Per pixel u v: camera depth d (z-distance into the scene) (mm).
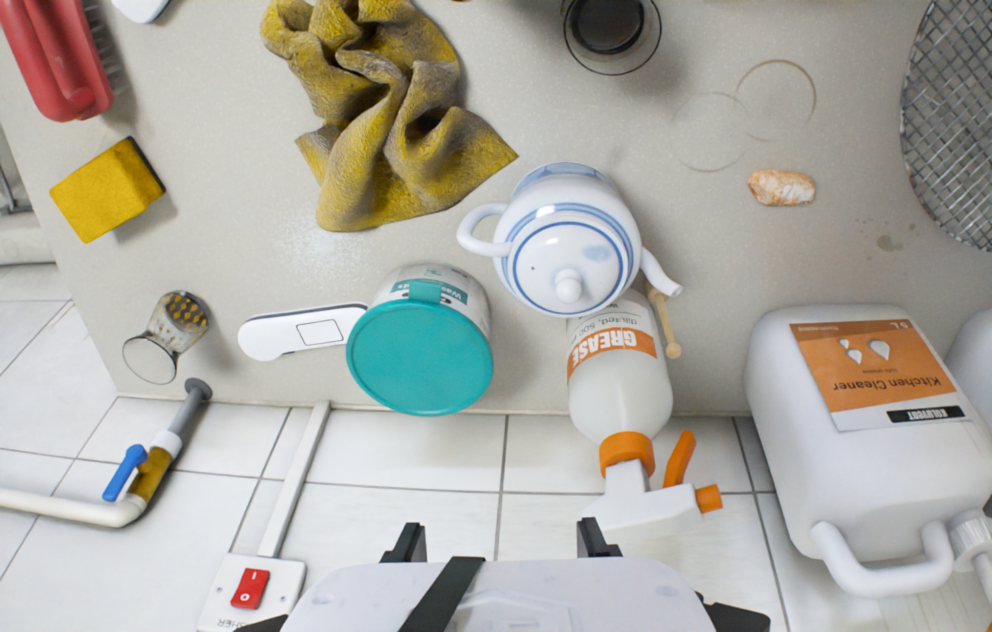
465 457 625
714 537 536
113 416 673
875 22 400
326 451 633
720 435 637
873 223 506
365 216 518
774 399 516
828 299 560
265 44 418
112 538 533
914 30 398
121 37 434
